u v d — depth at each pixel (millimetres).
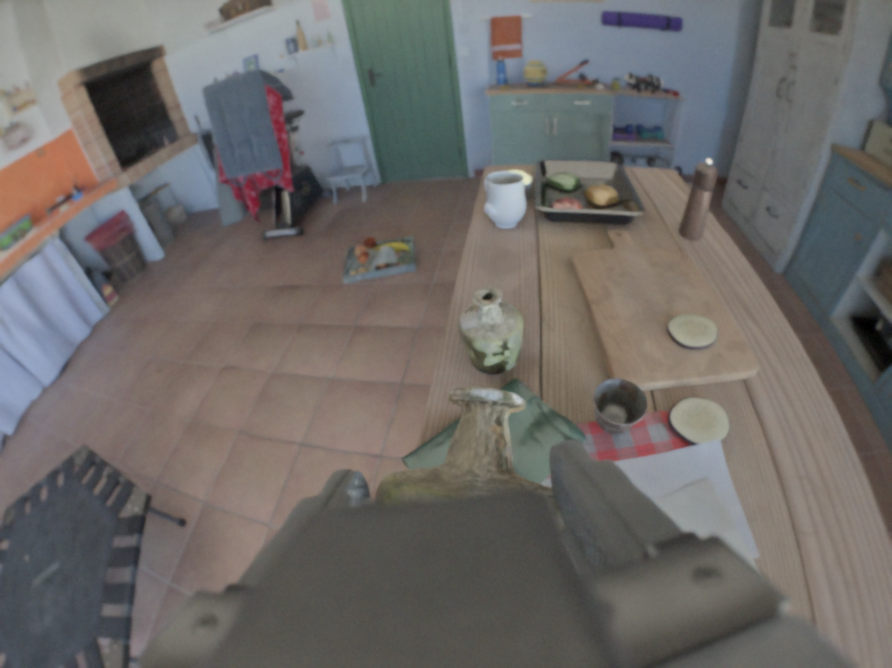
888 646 156
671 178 958
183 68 2660
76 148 2139
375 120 2982
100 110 2459
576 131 2447
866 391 1133
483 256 734
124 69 2202
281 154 2339
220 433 1477
